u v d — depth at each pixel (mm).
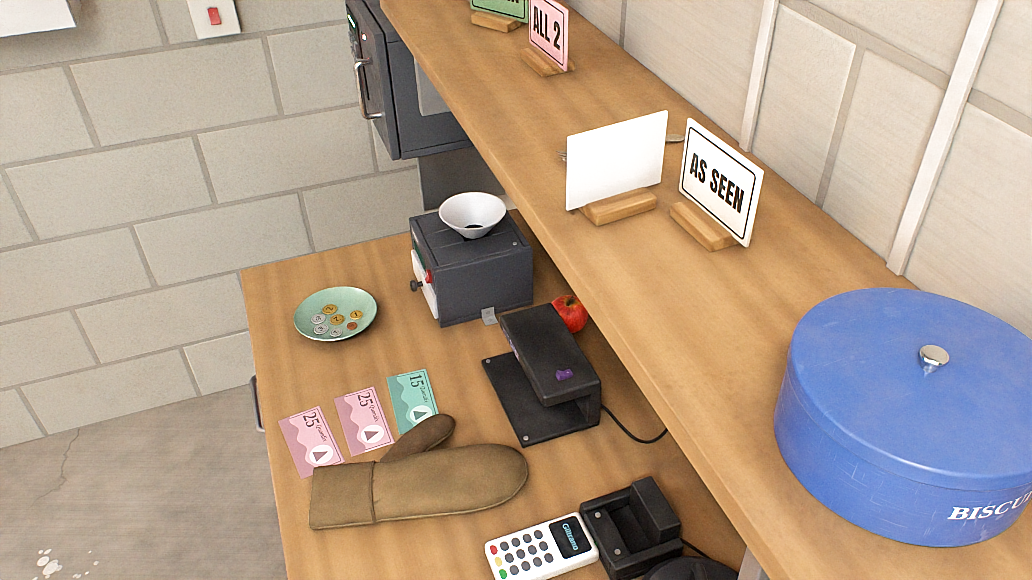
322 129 2128
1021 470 441
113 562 2065
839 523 502
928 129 637
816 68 746
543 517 1098
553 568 1013
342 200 2279
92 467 2310
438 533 1081
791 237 745
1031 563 478
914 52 632
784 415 534
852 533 496
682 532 1075
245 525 2145
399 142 1657
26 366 2235
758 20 811
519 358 1218
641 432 1213
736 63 865
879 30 661
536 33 1067
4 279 2062
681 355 624
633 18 1064
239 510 2183
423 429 1190
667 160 862
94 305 2198
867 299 558
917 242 677
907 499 466
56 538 2125
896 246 690
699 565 921
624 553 1013
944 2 594
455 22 1196
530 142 899
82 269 2122
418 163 1732
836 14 704
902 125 661
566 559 1020
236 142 2065
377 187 2295
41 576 2038
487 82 1027
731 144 886
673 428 586
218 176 2102
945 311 546
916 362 507
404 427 1230
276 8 1902
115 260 2141
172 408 2485
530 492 1131
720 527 1080
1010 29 549
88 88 1859
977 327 533
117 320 2251
